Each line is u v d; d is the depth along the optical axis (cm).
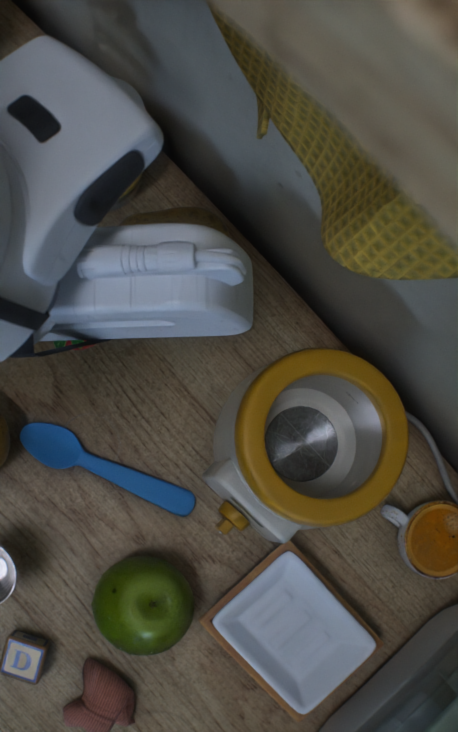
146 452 66.2
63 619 63.4
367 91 6.5
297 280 71.5
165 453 66.4
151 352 67.5
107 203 26.9
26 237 24.1
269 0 6.5
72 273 30.3
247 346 68.5
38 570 63.8
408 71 5.8
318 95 7.2
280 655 62.7
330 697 64.8
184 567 65.2
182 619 57.8
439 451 73.0
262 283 69.4
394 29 5.5
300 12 6.3
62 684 62.6
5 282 23.6
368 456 58.4
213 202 74.1
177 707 63.3
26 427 64.6
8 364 66.0
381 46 5.8
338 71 6.6
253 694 64.2
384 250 32.6
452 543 63.5
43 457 64.6
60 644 63.1
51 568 64.0
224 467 56.7
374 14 5.6
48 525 64.5
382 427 55.7
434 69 5.5
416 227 30.7
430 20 5.3
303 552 66.4
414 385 66.7
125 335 35.7
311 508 53.4
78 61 26.0
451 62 5.4
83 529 64.7
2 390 65.6
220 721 63.5
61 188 24.5
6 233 22.7
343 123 7.2
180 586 58.5
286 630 62.8
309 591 62.3
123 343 67.3
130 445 66.2
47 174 24.6
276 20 6.7
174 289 29.6
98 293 30.0
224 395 67.6
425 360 61.2
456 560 63.3
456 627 59.6
